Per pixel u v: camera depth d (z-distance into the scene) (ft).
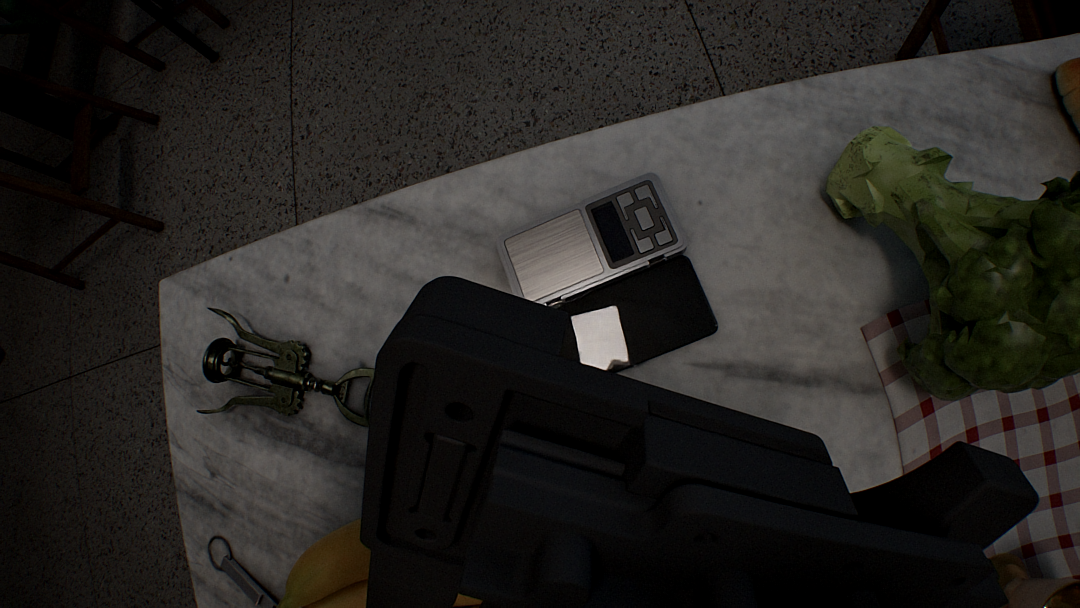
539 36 3.963
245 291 1.224
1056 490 0.777
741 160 1.021
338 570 0.881
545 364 0.177
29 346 4.904
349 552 0.879
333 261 1.179
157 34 5.196
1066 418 0.793
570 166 1.094
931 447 0.852
